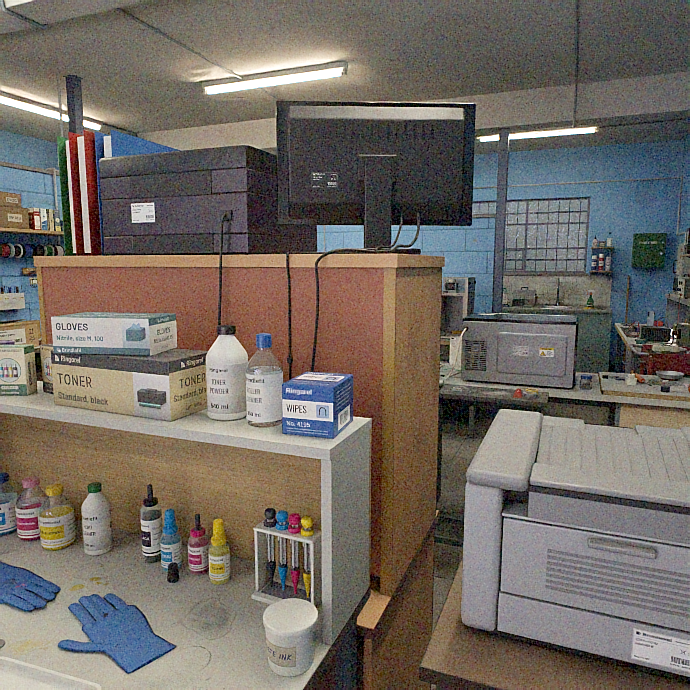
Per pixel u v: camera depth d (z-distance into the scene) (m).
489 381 2.577
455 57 3.907
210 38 3.582
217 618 0.965
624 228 6.813
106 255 1.489
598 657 0.770
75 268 1.431
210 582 1.074
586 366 6.623
